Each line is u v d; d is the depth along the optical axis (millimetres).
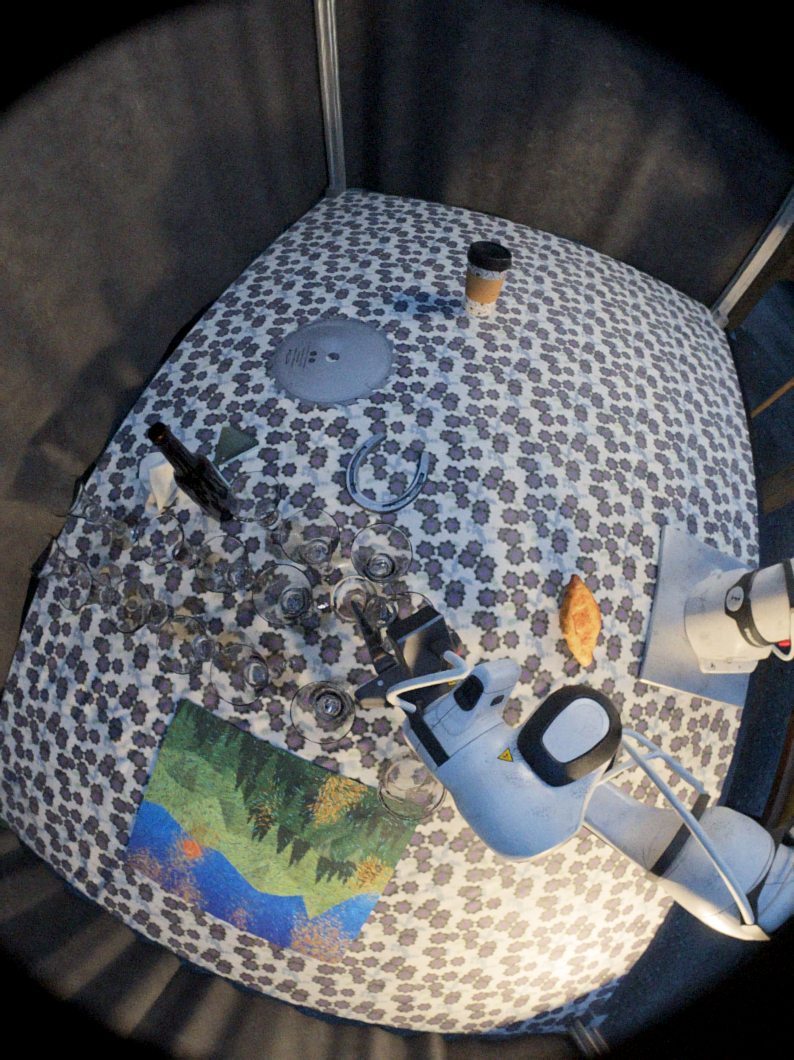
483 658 524
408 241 835
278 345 705
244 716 498
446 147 735
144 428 652
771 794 602
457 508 595
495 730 317
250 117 506
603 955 332
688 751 458
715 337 768
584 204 759
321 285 771
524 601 549
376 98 630
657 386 688
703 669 486
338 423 645
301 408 656
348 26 404
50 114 183
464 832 442
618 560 566
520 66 433
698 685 483
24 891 282
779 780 602
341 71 551
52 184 276
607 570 561
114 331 554
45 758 453
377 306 743
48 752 457
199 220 588
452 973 348
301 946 369
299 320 732
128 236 479
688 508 596
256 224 775
